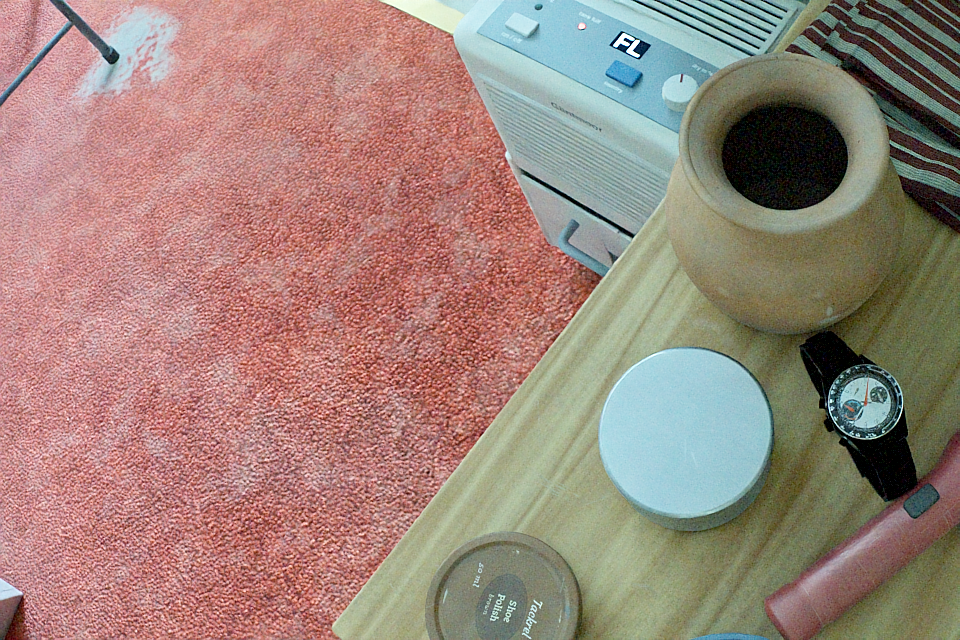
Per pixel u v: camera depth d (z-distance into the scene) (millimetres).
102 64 1813
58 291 1628
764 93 444
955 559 443
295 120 1606
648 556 491
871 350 495
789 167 530
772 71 439
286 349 1449
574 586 472
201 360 1486
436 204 1467
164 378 1494
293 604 1302
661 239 552
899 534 427
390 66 1591
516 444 532
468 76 1538
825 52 551
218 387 1459
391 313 1421
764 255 438
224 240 1557
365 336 1419
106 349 1549
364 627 518
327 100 1602
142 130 1707
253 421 1421
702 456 455
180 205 1612
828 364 455
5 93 1693
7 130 1839
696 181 425
